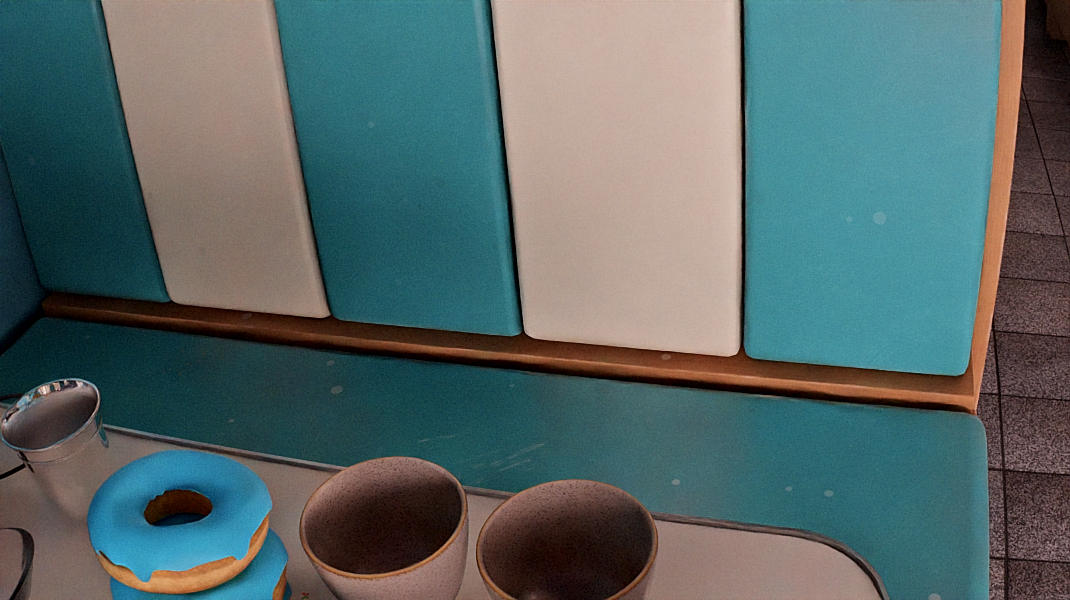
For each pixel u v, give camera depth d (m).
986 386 1.779
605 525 0.548
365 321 1.260
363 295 1.234
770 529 0.584
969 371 1.066
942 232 0.969
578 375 1.182
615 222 1.081
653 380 1.152
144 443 0.720
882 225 0.987
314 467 0.679
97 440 0.636
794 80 0.946
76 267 1.378
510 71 1.035
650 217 1.066
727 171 1.014
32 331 1.374
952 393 1.040
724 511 0.953
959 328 1.010
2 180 1.363
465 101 1.068
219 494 0.520
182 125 1.198
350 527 0.578
